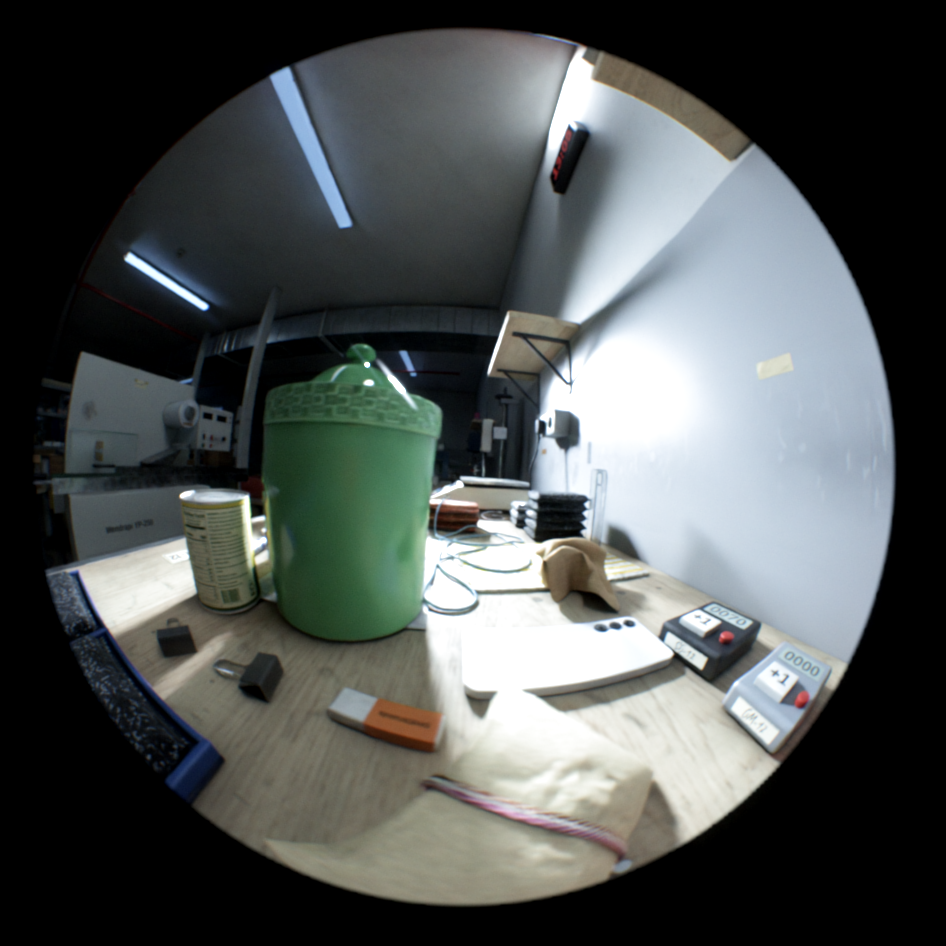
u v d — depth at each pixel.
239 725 0.058
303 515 0.162
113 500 0.407
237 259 1.283
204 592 0.142
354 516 0.171
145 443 0.759
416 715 0.101
